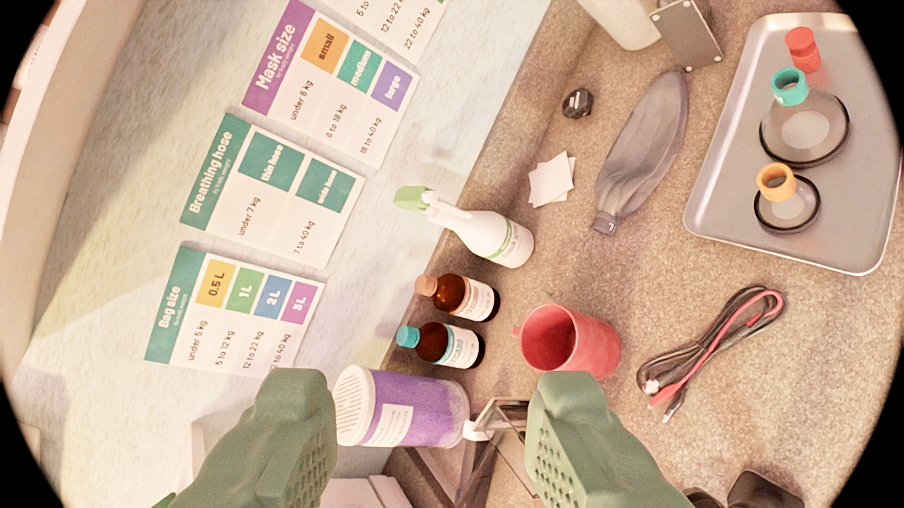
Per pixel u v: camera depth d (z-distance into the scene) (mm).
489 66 635
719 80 483
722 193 439
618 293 506
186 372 530
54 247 409
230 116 469
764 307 374
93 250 434
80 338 448
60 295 425
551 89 686
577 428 90
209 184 478
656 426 417
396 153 598
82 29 250
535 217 660
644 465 79
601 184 533
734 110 449
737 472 343
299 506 74
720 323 395
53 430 449
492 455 560
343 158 560
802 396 324
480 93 641
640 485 73
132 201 443
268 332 570
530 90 664
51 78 234
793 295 357
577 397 94
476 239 589
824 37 383
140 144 431
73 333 442
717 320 398
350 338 649
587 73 673
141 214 452
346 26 510
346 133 547
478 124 656
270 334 573
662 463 399
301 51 487
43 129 260
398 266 656
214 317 525
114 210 435
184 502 63
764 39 443
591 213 578
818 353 325
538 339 501
